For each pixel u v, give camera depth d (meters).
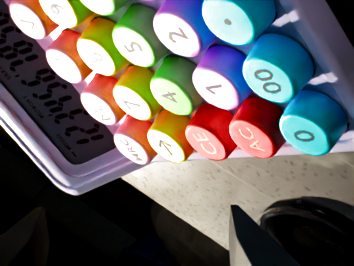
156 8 0.205
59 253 2.122
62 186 0.294
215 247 1.102
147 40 0.202
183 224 1.107
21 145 0.287
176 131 0.234
